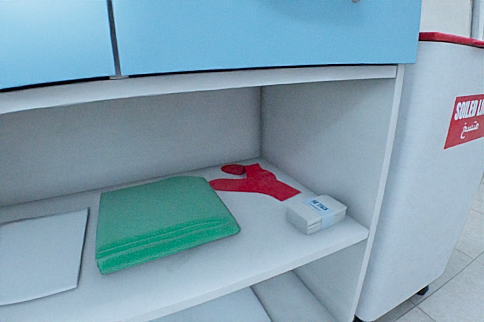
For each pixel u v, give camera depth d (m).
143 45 0.224
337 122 0.528
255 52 0.268
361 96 0.462
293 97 0.650
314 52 0.296
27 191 0.620
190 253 0.453
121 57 0.220
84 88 0.234
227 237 0.491
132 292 0.375
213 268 0.420
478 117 0.491
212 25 0.242
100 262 0.397
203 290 0.379
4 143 0.566
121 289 0.380
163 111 0.699
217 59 0.254
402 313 0.729
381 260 0.542
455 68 0.401
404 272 0.586
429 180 0.482
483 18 1.278
